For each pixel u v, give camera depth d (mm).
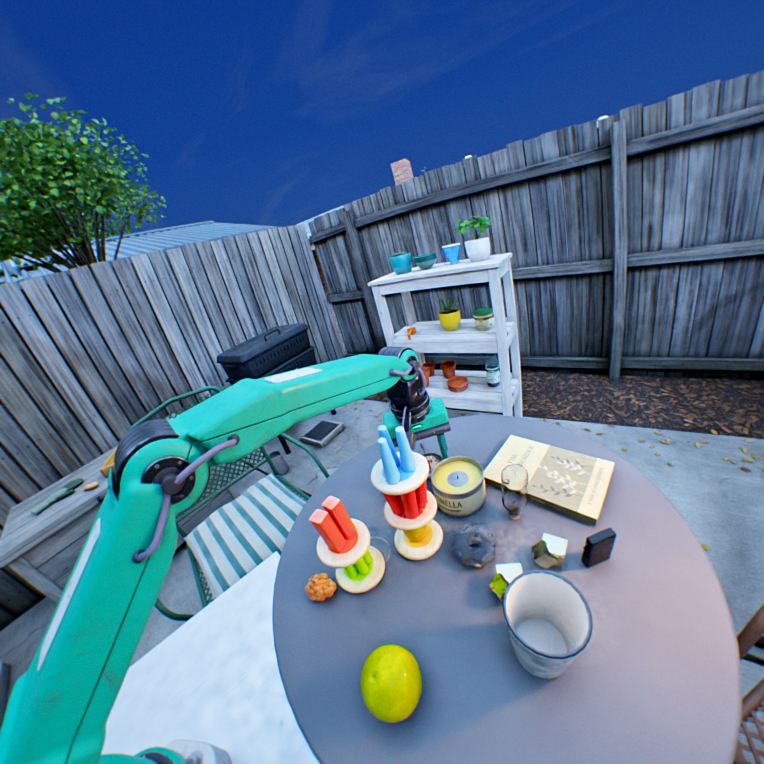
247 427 258
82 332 1385
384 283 1420
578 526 377
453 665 273
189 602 1071
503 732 214
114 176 2771
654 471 1074
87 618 164
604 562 322
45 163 2161
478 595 336
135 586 186
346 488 593
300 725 251
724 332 1339
